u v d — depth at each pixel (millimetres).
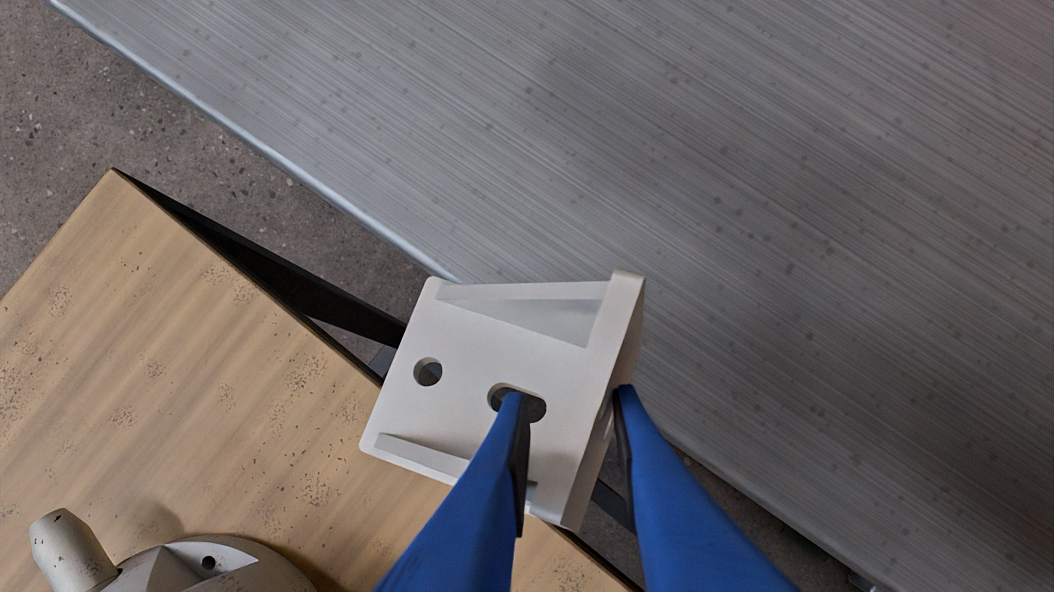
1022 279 292
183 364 406
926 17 308
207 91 325
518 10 320
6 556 400
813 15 311
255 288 409
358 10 325
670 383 297
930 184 299
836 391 292
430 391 214
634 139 310
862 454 288
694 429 294
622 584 377
